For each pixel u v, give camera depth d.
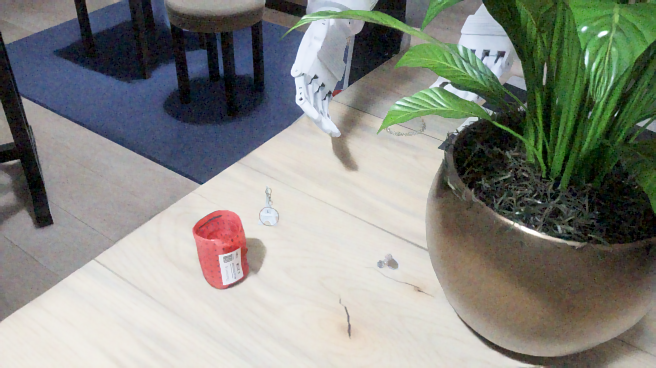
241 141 2.283
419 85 1.048
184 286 0.663
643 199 0.497
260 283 0.669
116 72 2.710
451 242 0.521
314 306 0.645
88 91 2.566
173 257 0.698
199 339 0.606
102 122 2.370
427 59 0.529
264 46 2.958
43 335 0.604
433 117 0.963
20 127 1.824
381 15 0.444
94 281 0.665
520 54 0.457
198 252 0.644
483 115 0.467
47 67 2.738
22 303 1.632
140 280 0.668
